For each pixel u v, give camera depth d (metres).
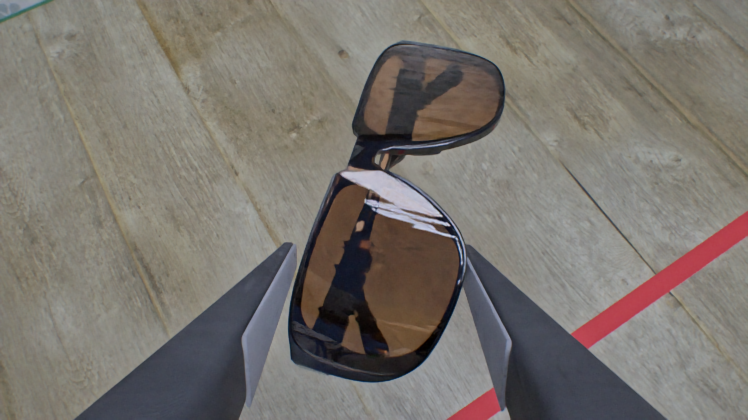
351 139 0.512
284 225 0.478
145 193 0.493
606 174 0.493
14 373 0.430
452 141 0.191
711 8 0.570
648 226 0.472
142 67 0.551
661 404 0.413
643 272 0.455
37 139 0.518
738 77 0.534
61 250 0.472
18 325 0.446
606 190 0.487
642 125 0.513
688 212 0.477
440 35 0.561
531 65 0.544
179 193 0.492
